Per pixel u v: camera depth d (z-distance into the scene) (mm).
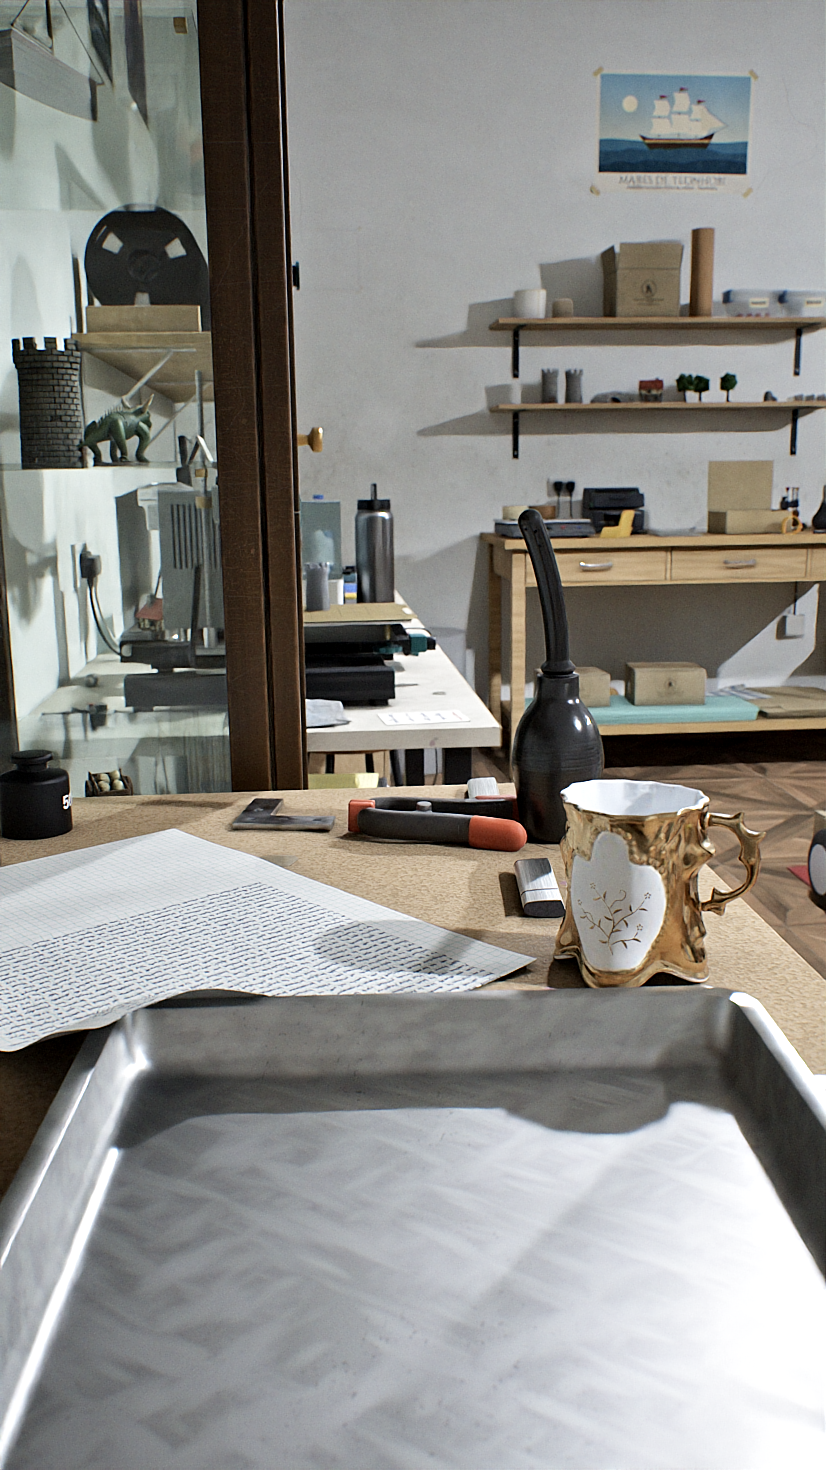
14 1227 311
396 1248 338
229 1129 401
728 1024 438
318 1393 285
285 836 734
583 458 4809
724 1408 278
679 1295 317
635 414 4791
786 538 4275
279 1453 267
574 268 4665
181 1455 267
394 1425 275
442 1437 271
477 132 4542
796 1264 328
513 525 4287
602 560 4272
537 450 4788
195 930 582
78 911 610
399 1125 402
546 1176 371
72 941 570
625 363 4749
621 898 499
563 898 620
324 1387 287
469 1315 310
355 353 4662
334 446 4724
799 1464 262
